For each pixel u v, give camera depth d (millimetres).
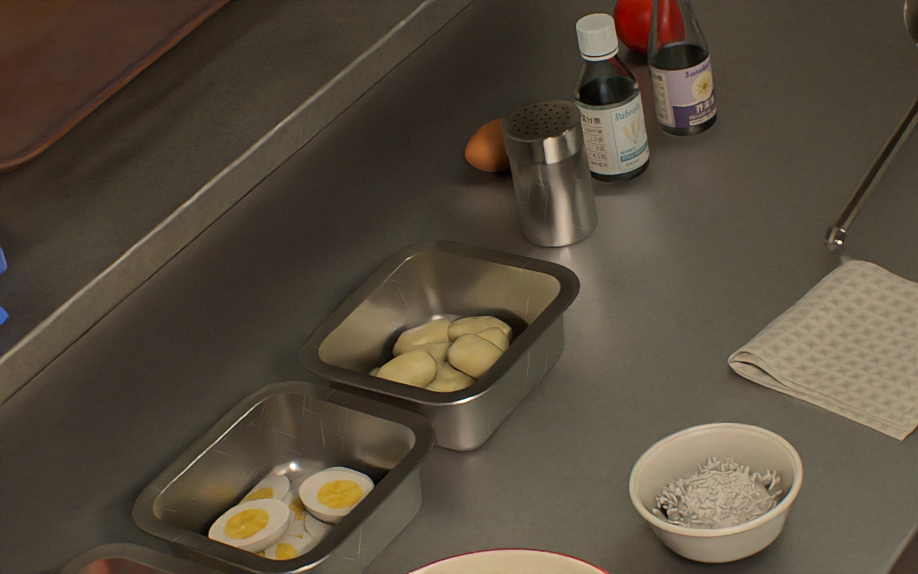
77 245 1657
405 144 2054
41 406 1823
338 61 1814
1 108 1837
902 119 1923
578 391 1724
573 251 1875
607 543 1582
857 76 2022
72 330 1606
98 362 1859
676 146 1977
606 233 1888
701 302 1789
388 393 1651
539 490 1639
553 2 2224
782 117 1987
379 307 1765
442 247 1790
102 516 1697
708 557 1520
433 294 1806
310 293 1888
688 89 1957
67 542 1679
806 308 1732
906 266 1783
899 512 1558
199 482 1630
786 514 1523
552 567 1454
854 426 1638
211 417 1774
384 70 1840
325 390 1665
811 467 1610
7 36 1939
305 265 1923
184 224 1681
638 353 1750
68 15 1951
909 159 1902
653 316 1785
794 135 1961
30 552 1677
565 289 1717
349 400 1651
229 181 1713
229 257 1953
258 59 1839
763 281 1798
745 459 1579
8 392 1567
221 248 1966
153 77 1844
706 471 1566
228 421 1654
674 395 1701
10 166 1731
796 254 1820
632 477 1550
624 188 1938
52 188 1729
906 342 1696
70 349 1881
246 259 1946
